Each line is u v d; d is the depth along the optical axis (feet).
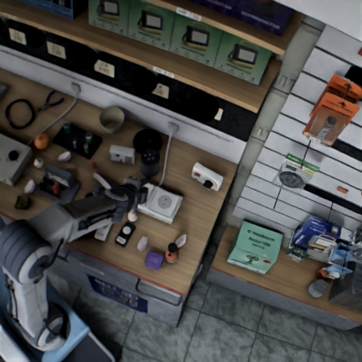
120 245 4.145
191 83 3.149
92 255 4.003
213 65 3.232
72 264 4.825
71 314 3.060
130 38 3.018
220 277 6.980
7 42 3.645
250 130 4.483
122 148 4.338
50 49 3.725
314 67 3.514
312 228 5.123
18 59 3.928
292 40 3.359
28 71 4.120
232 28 2.595
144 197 3.192
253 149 4.867
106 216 2.589
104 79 4.099
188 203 4.689
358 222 5.709
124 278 4.631
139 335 6.506
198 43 3.026
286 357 7.475
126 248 4.193
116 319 6.424
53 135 4.205
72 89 4.304
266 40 2.674
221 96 3.232
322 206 5.552
